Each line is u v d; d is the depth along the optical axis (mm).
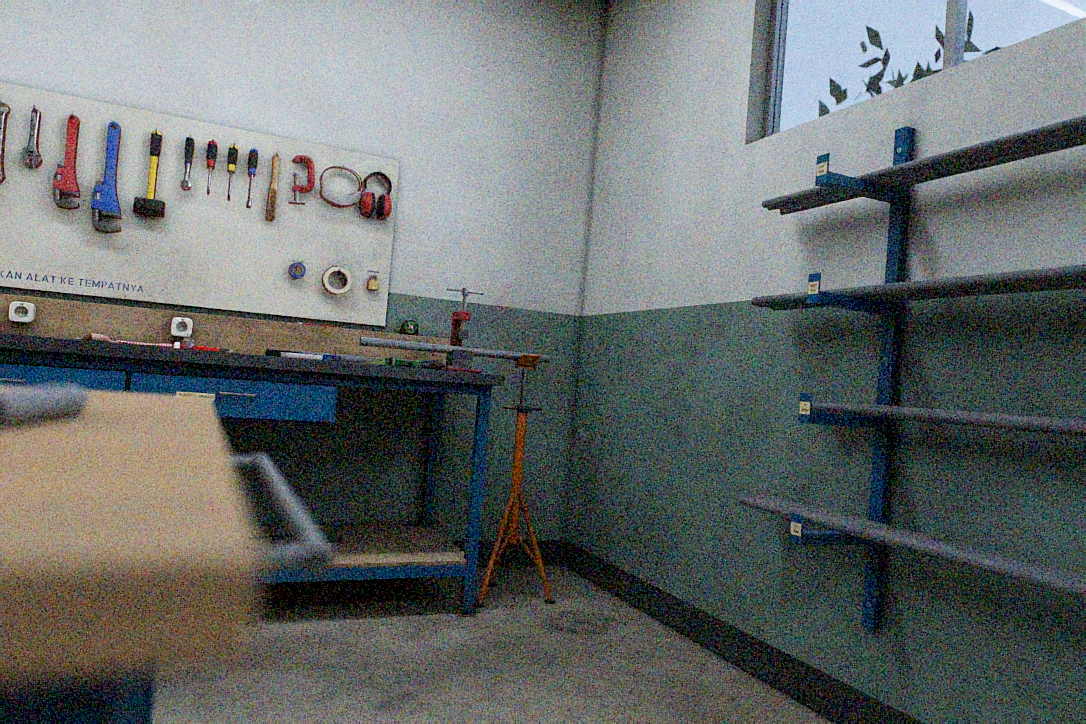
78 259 2803
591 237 3678
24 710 196
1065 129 1507
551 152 3625
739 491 2538
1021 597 1663
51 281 2768
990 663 1713
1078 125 1484
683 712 2086
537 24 3591
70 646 185
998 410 1748
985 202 1822
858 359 2130
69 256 2791
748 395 2539
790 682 2256
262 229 3069
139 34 2899
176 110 2953
